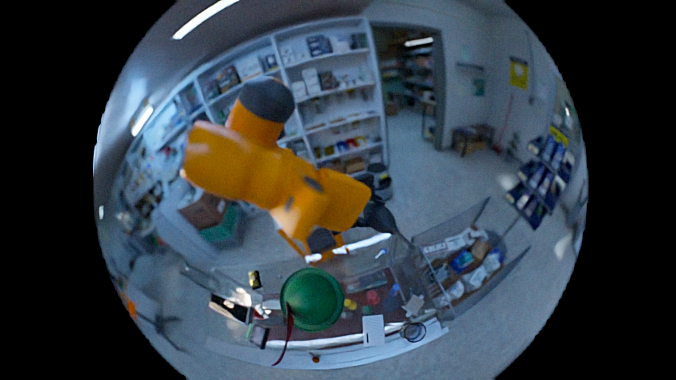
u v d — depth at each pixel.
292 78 1.402
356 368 0.632
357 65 1.436
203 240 1.559
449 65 1.492
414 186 2.005
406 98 4.722
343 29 1.129
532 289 0.446
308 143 1.699
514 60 0.841
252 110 0.178
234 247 1.773
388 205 1.870
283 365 0.264
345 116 1.782
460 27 1.028
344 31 1.147
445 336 0.651
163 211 1.010
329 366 0.250
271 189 0.167
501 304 0.593
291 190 0.171
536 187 0.459
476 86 1.717
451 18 0.948
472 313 0.695
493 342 0.354
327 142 1.989
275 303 0.558
